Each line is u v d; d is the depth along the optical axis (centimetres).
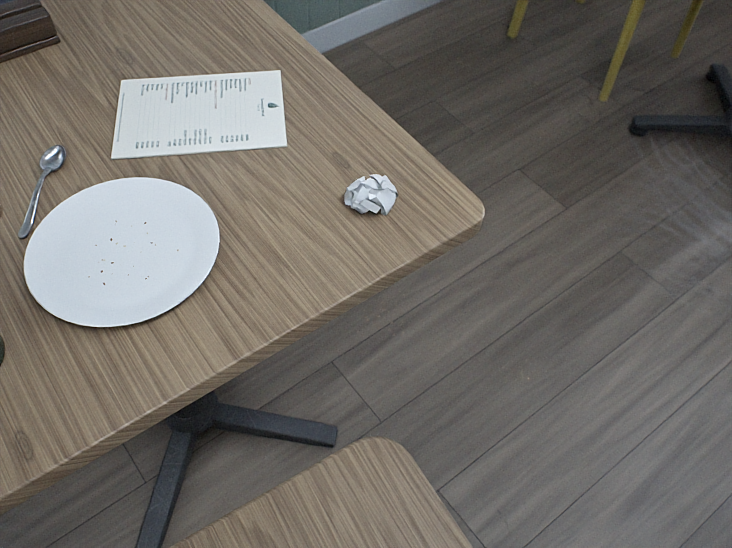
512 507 132.0
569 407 145.0
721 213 179.5
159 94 87.6
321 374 148.2
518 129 197.1
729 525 131.1
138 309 67.0
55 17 97.6
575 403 145.6
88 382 63.4
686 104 205.7
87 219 74.2
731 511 132.7
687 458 138.9
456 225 76.1
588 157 190.9
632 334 156.3
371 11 217.9
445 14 230.7
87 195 75.3
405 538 84.2
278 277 71.2
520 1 212.5
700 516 131.9
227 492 132.4
